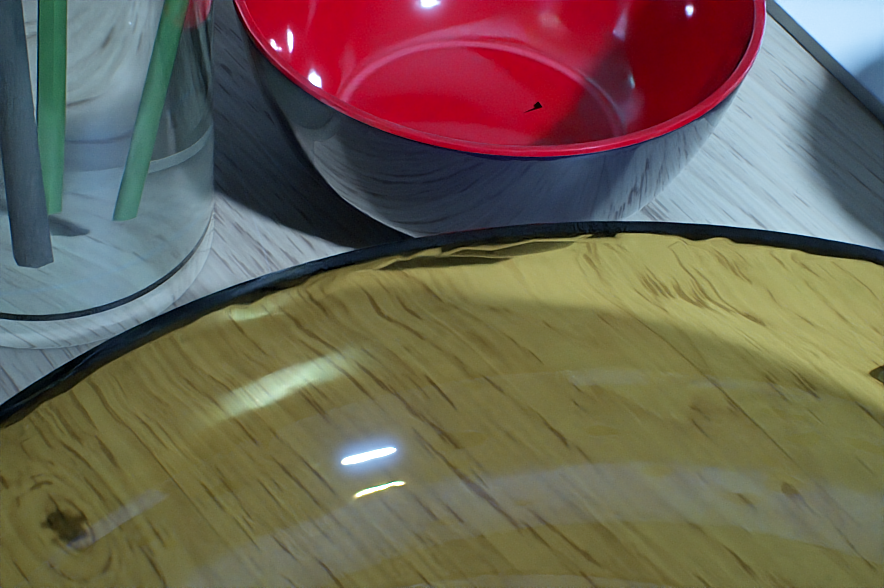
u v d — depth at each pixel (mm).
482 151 399
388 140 404
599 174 410
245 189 467
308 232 459
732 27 453
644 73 481
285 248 455
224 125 481
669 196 478
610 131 476
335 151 417
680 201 477
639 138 406
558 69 490
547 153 400
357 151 412
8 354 425
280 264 451
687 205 477
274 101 425
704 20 466
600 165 408
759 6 440
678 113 467
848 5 528
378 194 422
